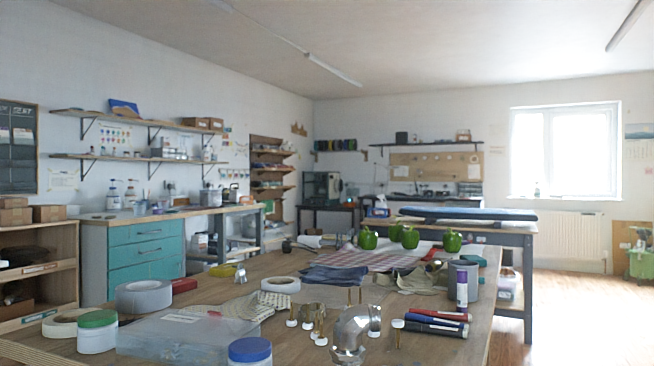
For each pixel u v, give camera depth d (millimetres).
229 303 1019
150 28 3353
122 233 2651
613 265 4828
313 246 1818
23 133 2673
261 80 5181
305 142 6339
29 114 2713
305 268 1421
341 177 6390
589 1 2829
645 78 4747
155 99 3684
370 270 1381
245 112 4920
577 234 4967
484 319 917
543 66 4509
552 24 3259
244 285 1200
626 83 4825
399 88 5649
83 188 3071
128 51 3424
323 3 2865
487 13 3039
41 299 2732
